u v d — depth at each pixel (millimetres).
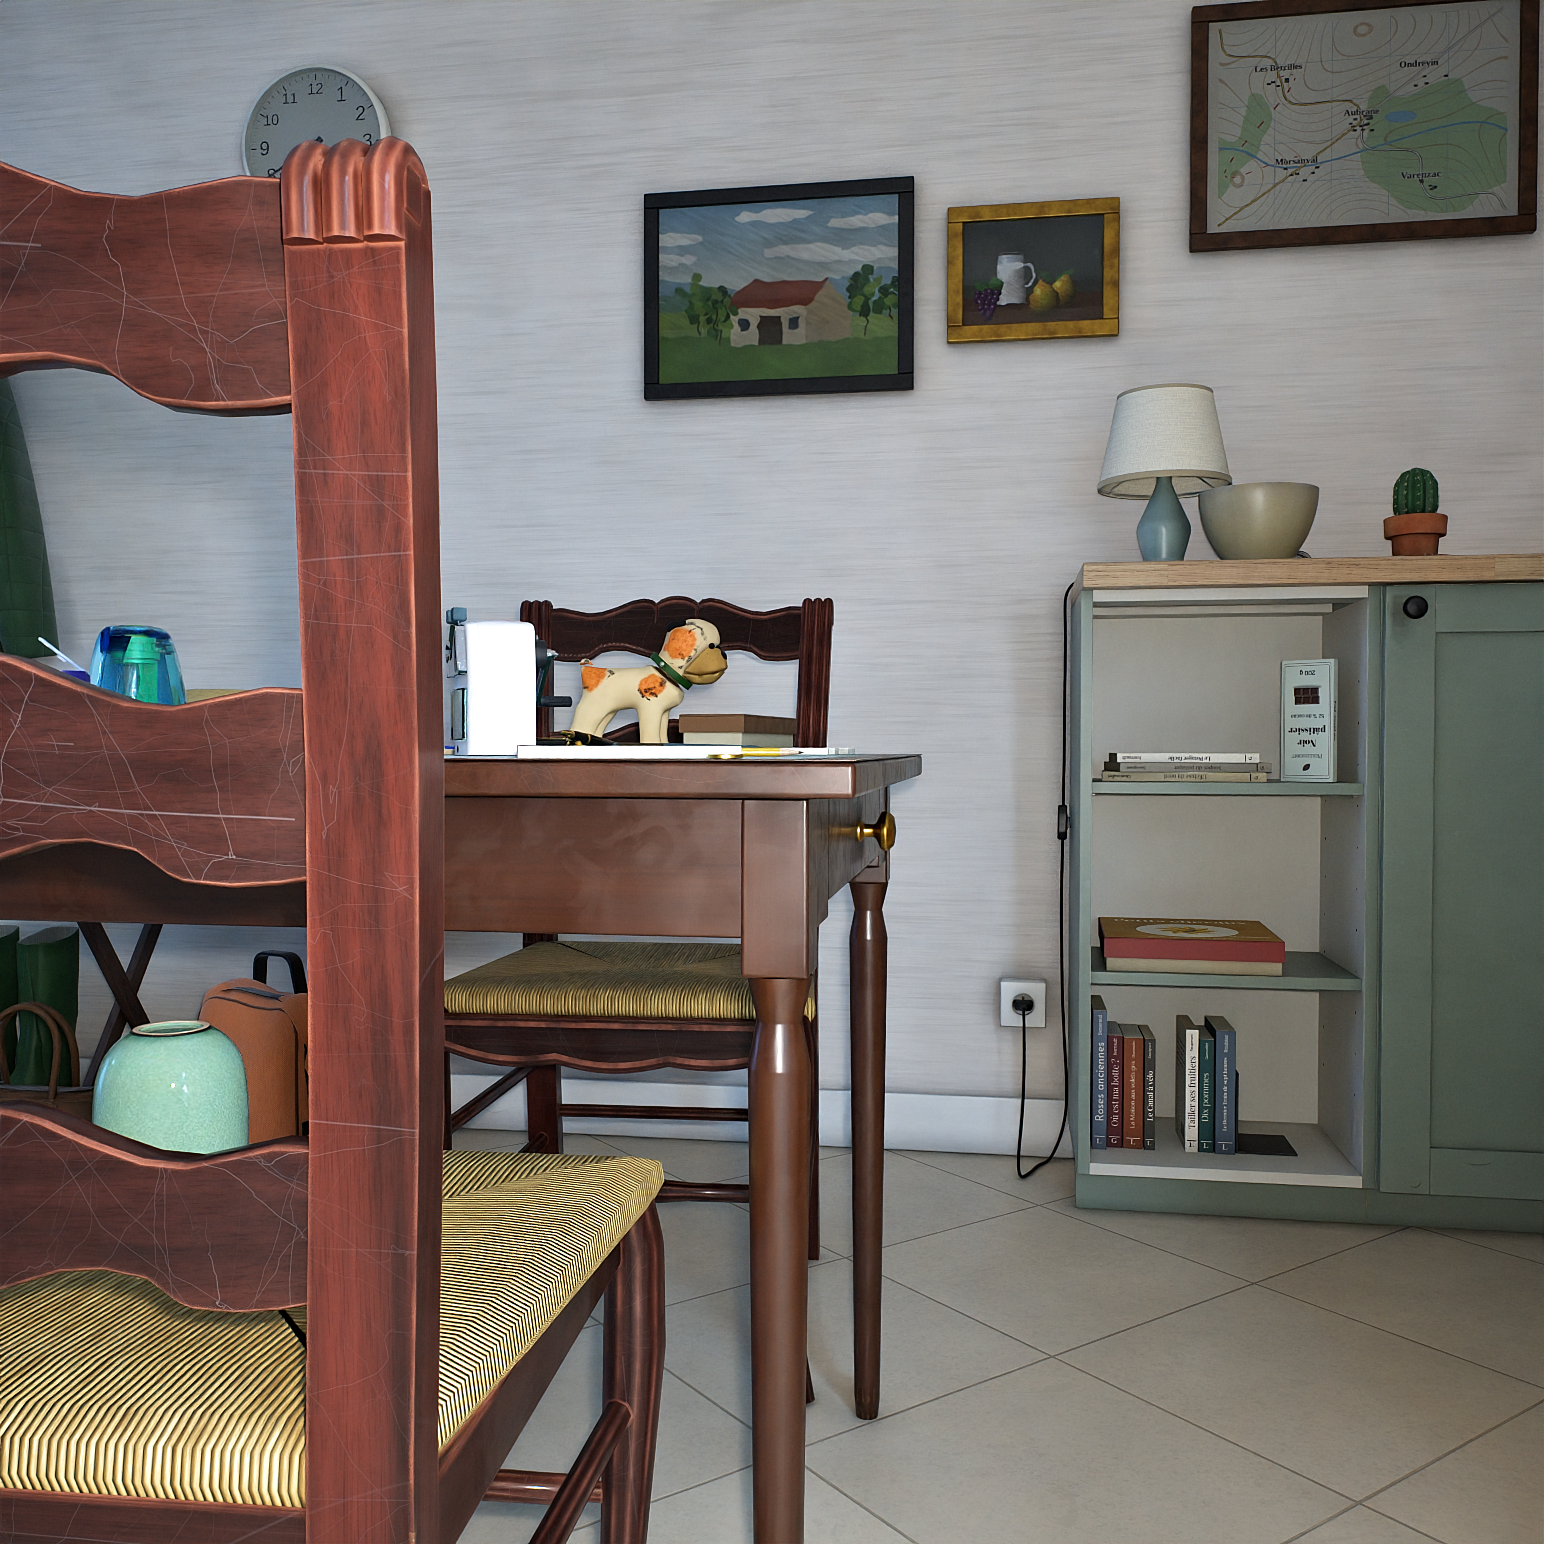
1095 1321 1792
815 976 1946
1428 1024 2075
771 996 889
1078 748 2217
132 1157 548
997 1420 1528
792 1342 896
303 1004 1948
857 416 2554
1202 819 2433
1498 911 2063
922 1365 1664
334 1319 545
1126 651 2449
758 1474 903
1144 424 2211
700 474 2604
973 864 2534
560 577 2653
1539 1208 2119
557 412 2648
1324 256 2414
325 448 503
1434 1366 1663
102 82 2792
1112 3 2465
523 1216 817
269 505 2749
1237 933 2239
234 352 504
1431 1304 1849
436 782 540
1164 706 2440
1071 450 2491
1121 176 2468
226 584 2768
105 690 536
